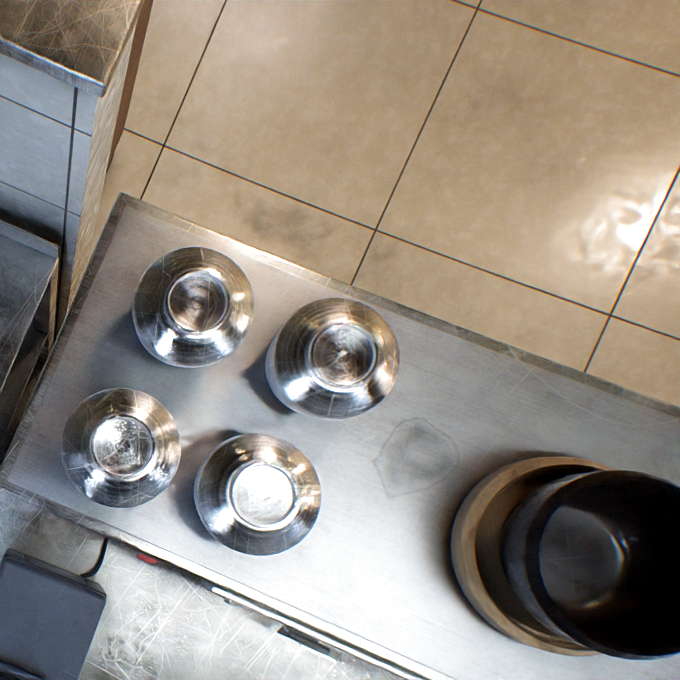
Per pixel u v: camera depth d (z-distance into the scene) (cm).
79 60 59.4
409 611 66.6
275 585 66.7
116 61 59.6
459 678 66.2
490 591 65.4
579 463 64.6
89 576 100.0
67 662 88.6
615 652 57.8
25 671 87.5
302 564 66.8
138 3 59.7
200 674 100.6
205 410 67.7
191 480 67.3
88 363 68.0
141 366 68.0
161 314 61.2
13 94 68.2
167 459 61.0
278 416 67.7
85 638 88.7
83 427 60.9
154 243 68.7
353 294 68.5
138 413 60.7
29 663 88.6
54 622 88.9
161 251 68.6
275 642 100.9
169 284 61.3
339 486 67.3
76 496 67.3
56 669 88.5
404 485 67.3
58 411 67.7
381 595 66.7
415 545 66.9
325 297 68.3
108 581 101.4
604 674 66.3
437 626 66.5
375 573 66.8
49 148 75.4
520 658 66.3
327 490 67.2
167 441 61.0
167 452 60.9
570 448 67.4
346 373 60.7
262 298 68.3
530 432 67.5
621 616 63.0
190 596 101.3
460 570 65.1
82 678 100.6
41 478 67.4
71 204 86.9
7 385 136.3
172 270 61.6
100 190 101.2
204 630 101.0
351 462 67.4
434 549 66.9
